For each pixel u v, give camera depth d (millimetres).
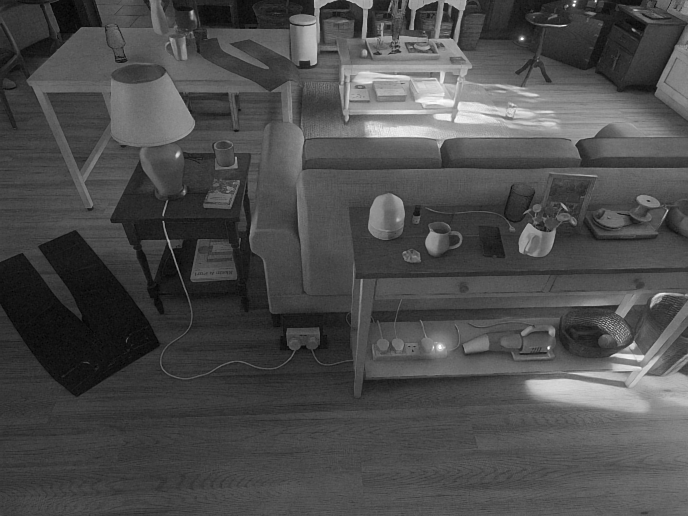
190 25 2746
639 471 1795
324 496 1690
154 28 2844
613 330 2097
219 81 2385
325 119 3843
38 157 3296
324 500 1680
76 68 2432
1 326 2203
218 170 2110
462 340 2027
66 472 1724
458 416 1938
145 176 2056
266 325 2258
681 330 1778
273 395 1982
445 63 3531
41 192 2993
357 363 1803
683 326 1761
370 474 1753
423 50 3637
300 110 3977
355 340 2009
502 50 5240
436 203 1724
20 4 4318
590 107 4205
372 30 5204
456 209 1678
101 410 1908
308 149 1749
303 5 5135
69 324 2216
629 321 2352
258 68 2508
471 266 1460
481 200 1729
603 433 1905
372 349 1953
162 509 1642
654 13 4194
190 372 2052
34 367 2046
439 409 1959
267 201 1949
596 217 1594
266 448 1813
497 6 5271
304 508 1658
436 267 1451
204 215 1866
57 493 1670
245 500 1672
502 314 2358
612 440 1884
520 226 1617
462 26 5015
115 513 1628
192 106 3965
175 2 5038
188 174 2078
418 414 1939
